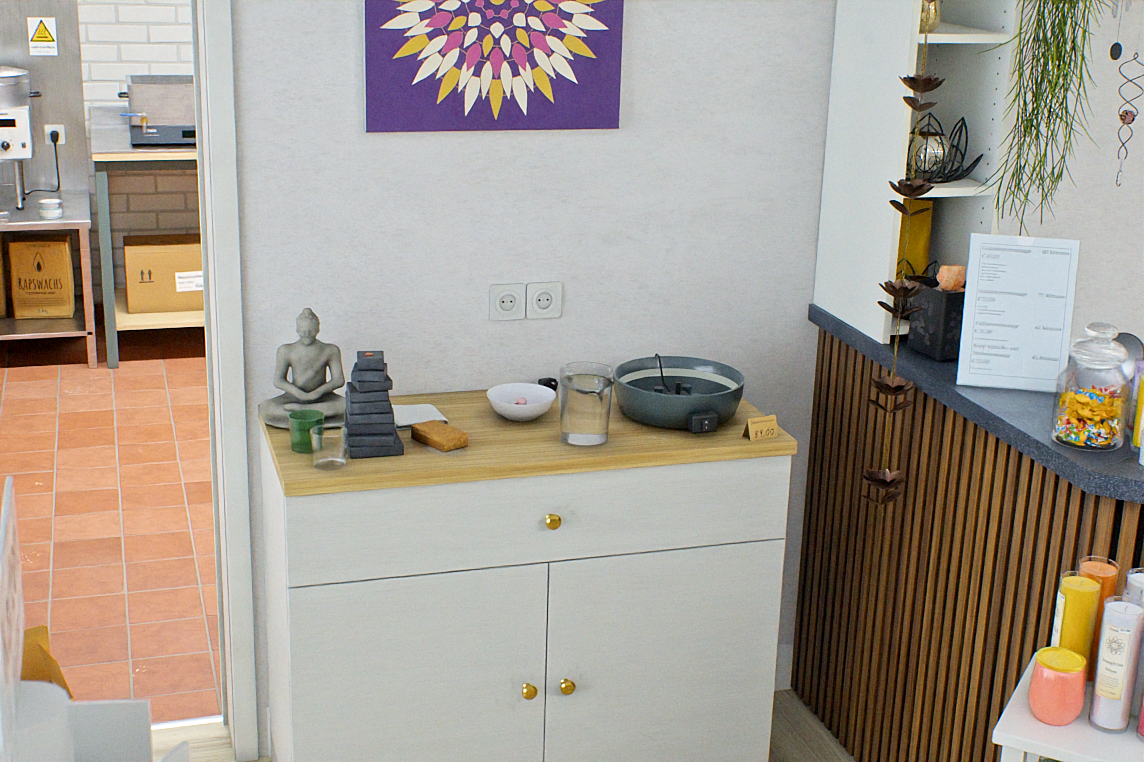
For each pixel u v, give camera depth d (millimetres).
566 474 3096
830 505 3686
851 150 3430
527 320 3464
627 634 3251
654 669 3298
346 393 3078
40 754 919
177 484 5175
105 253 6207
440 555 3066
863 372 3496
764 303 3630
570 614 3195
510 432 3211
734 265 3577
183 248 6508
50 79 6561
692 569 3252
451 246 3359
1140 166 3830
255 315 3275
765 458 3224
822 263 3604
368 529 3002
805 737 3751
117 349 6336
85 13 6535
